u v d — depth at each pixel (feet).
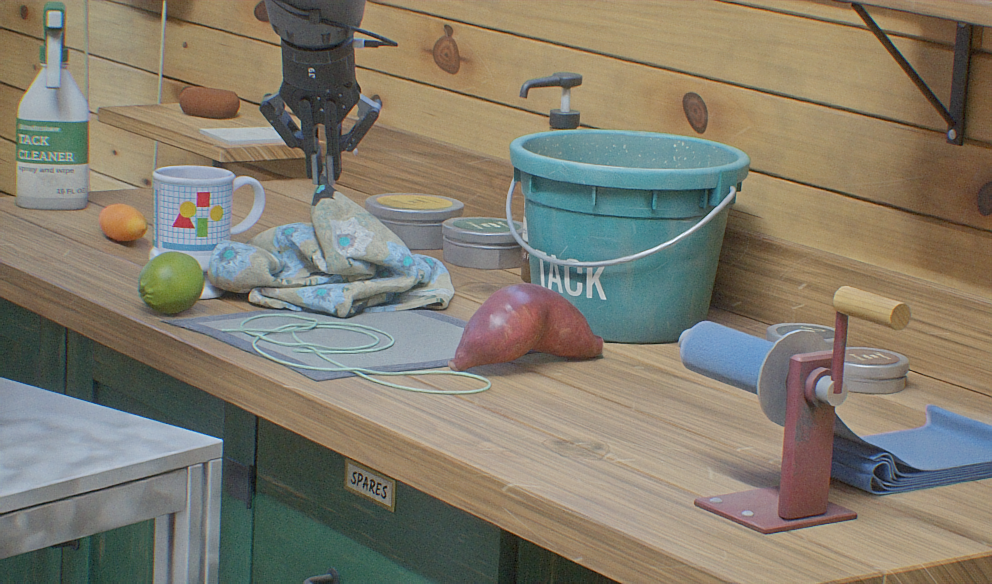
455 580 8.252
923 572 7.241
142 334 9.347
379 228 9.760
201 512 7.916
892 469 7.836
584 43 10.680
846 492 7.848
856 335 9.490
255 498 9.159
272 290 9.608
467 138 11.345
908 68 8.916
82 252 10.358
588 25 10.651
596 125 10.663
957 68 9.073
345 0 9.381
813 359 7.403
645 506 7.599
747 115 9.964
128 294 9.728
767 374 7.432
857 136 9.521
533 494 7.660
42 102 11.000
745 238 9.906
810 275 9.650
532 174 9.393
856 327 9.487
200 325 9.321
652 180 9.198
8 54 14.564
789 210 9.829
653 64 10.370
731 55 10.006
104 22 13.706
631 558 7.330
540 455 8.033
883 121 9.431
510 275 10.407
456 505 7.954
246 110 12.705
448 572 8.278
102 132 13.820
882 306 7.171
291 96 9.695
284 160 12.480
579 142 9.902
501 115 11.146
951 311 9.120
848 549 7.326
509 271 10.479
